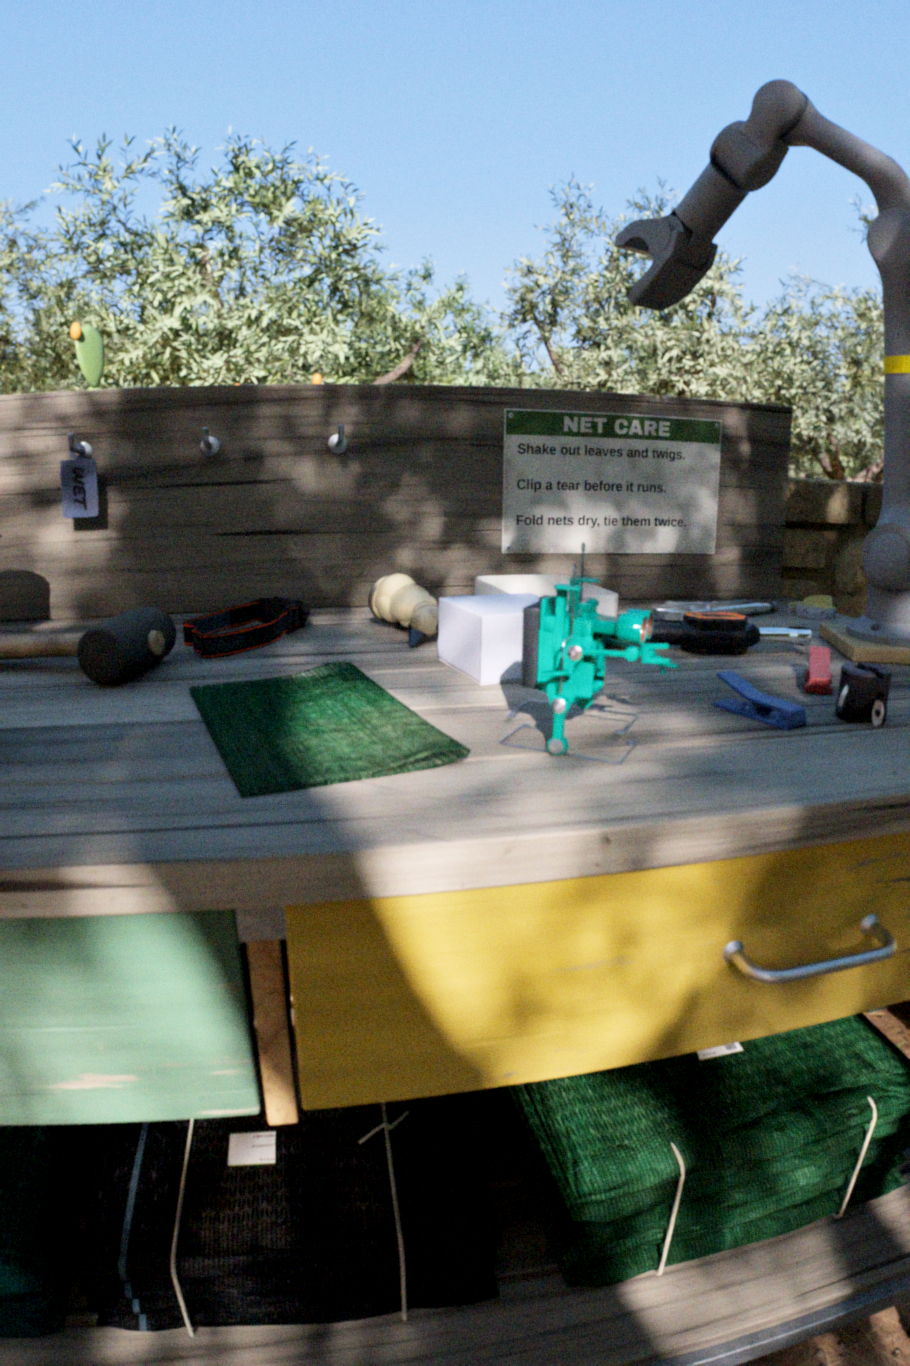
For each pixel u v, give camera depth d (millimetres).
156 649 769
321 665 776
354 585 1130
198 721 646
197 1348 694
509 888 487
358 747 583
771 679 788
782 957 550
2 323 7102
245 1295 690
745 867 520
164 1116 483
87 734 611
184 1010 466
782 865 527
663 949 524
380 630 989
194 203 8034
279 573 1104
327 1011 485
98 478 1022
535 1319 745
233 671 797
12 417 976
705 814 484
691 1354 710
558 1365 691
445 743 566
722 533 1221
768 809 491
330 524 1101
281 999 479
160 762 557
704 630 876
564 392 1117
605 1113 814
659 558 1210
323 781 524
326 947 473
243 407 1037
